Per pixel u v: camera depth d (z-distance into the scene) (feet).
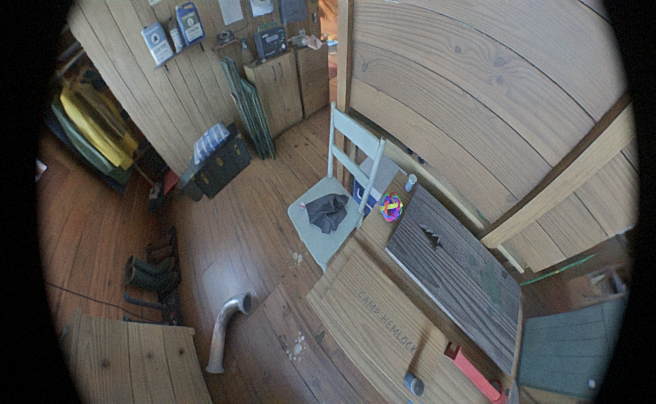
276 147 5.960
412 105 1.668
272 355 2.625
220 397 1.951
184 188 3.905
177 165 3.898
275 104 5.231
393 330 1.145
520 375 1.578
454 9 0.816
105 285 1.219
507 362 0.753
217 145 4.216
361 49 1.776
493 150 1.098
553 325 1.372
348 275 1.417
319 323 3.051
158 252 3.004
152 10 1.537
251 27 3.904
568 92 0.380
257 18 3.875
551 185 0.634
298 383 2.376
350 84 2.265
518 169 0.932
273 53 4.366
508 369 0.717
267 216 4.400
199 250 3.692
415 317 1.183
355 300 1.298
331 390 2.332
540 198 0.747
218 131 4.160
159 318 2.376
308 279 3.553
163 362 1.339
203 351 2.376
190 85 3.276
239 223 4.246
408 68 1.463
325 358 2.672
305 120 6.875
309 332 2.942
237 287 3.312
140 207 3.249
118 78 1.481
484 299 1.121
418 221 1.637
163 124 3.008
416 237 1.541
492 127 1.025
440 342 1.036
